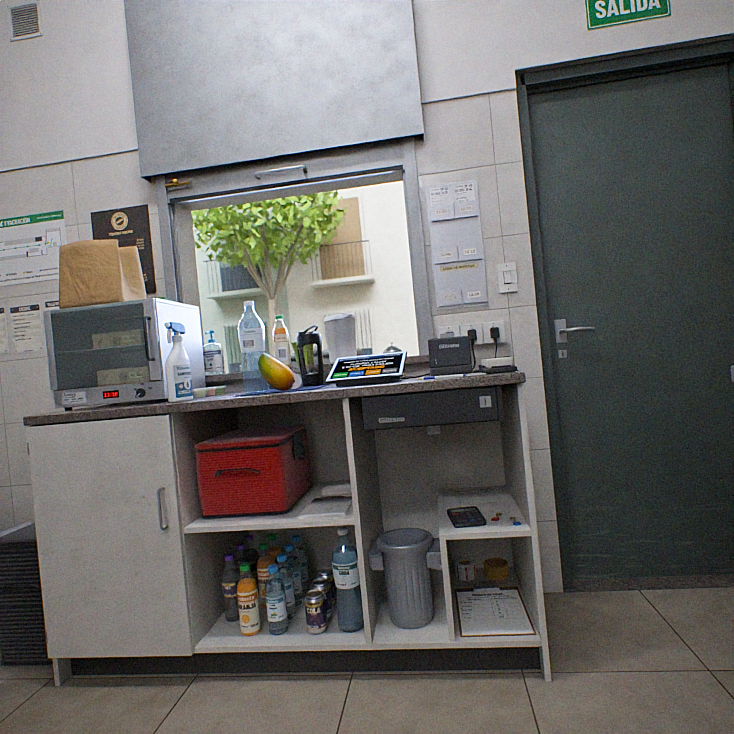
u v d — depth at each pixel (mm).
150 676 1697
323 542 2105
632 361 2038
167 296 2164
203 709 1502
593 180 2048
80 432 1645
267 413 2129
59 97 2246
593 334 2056
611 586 2013
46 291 2279
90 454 1642
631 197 2029
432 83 2029
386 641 1556
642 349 2032
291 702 1495
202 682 1636
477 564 2023
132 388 1767
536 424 2004
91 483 1643
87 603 1651
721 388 1995
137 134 2129
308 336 1830
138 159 2211
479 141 2018
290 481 1729
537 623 1524
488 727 1322
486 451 2012
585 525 2071
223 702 1525
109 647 1642
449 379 1484
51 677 1747
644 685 1424
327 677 1599
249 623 1658
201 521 1683
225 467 1687
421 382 1495
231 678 1643
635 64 1964
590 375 2060
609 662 1540
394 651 1597
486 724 1333
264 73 2052
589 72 1987
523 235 2001
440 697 1455
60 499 1658
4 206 2301
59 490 1658
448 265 2037
